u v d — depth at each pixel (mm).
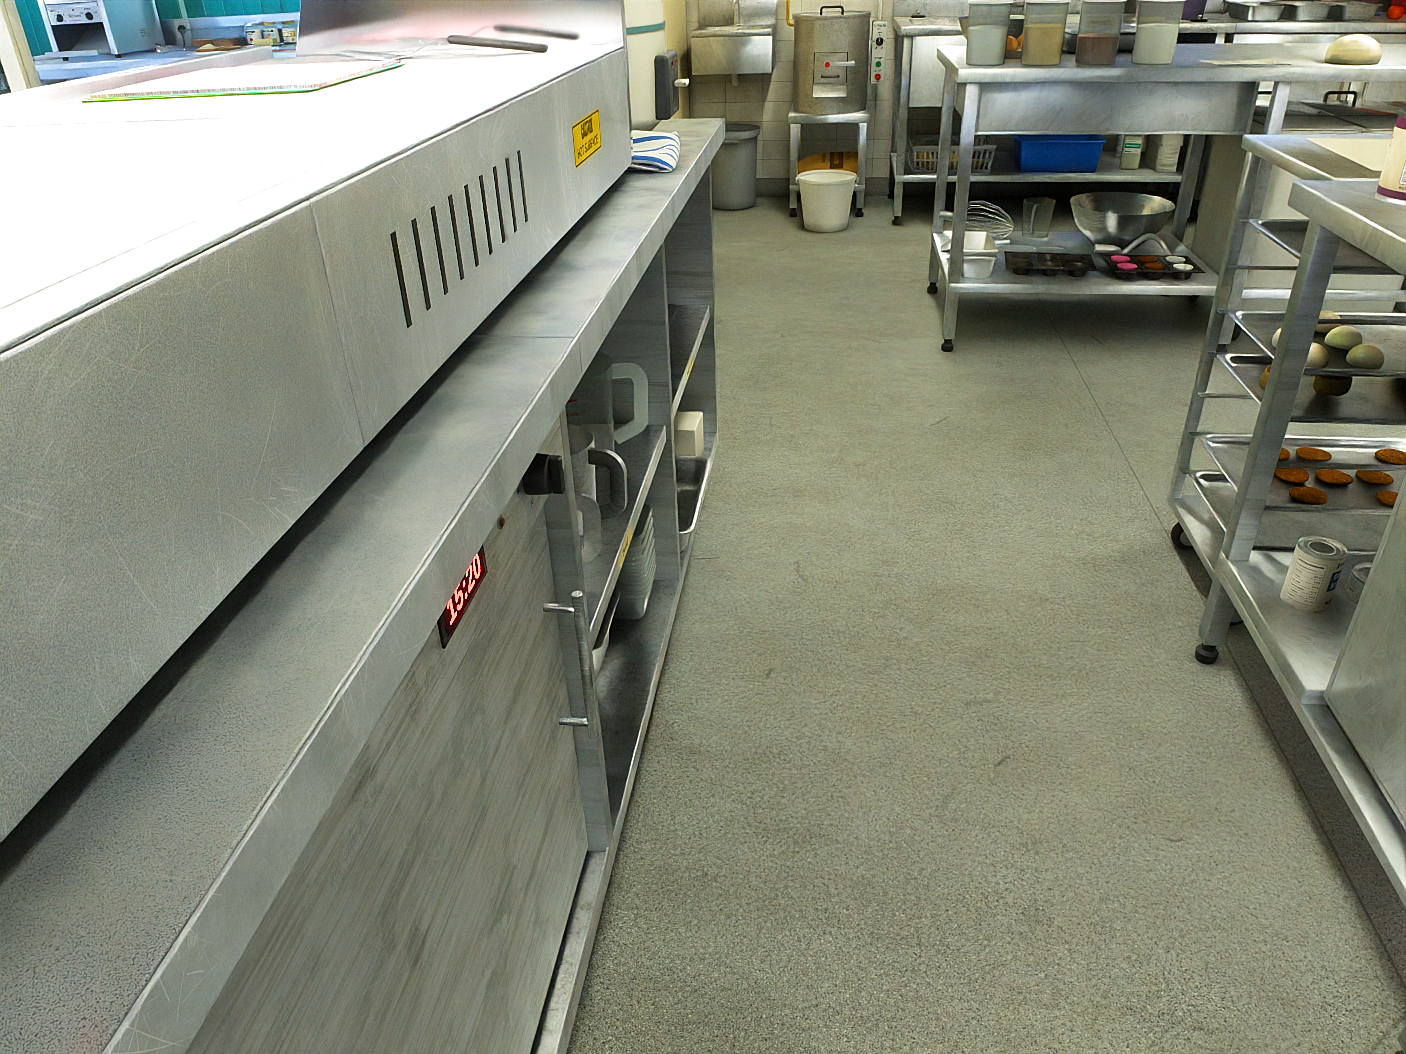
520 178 984
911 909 1439
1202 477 2153
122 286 432
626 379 1665
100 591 426
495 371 849
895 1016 1295
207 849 400
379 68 1230
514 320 964
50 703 399
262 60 1475
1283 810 1570
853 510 2452
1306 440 2082
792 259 4400
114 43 4914
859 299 3881
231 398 517
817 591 2154
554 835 1124
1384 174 1359
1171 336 3426
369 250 667
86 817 417
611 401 1689
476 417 766
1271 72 2779
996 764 1686
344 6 1456
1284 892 1435
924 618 2055
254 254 533
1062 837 1543
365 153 704
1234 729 1735
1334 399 1854
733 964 1371
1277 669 1557
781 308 3816
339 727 481
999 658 1933
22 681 384
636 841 1568
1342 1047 1227
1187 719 1762
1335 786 1609
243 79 1148
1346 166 1577
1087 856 1509
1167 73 2817
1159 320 3570
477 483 673
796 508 2471
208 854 398
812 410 2980
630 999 1330
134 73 1202
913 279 4086
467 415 770
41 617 393
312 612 545
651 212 1337
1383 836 1256
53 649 400
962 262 3261
